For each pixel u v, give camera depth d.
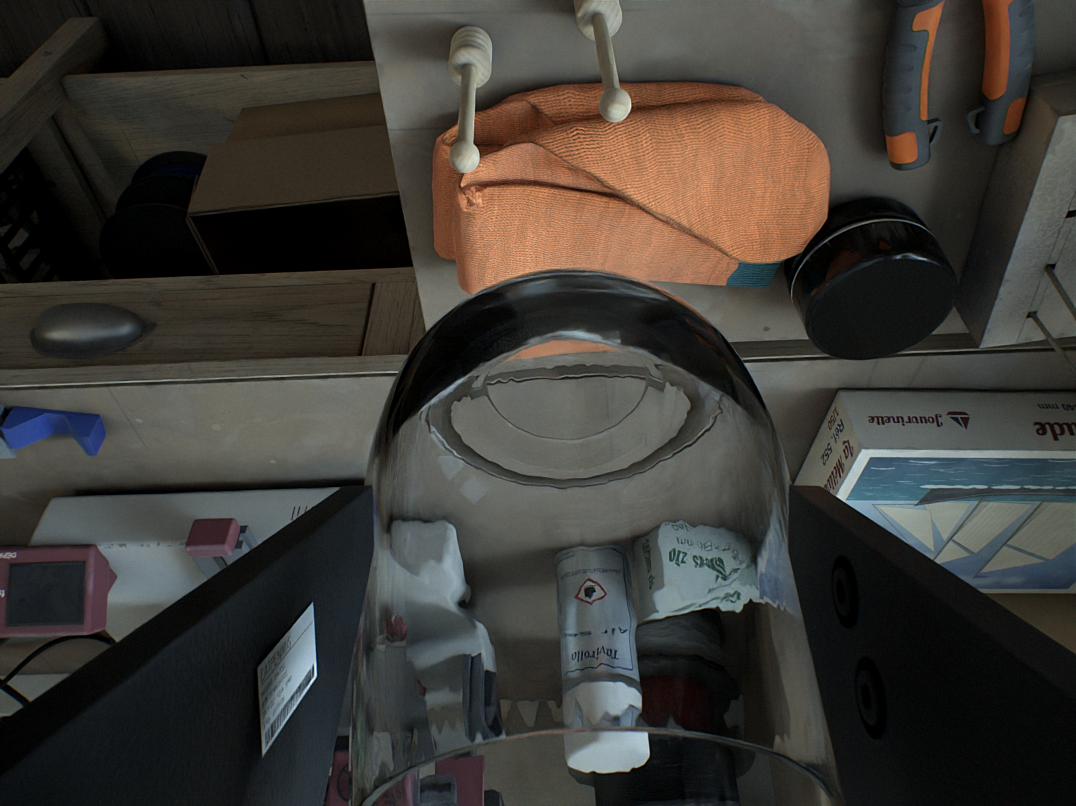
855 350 0.454
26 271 1.092
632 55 0.379
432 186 0.419
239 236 1.004
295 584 0.085
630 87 0.381
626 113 0.285
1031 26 0.354
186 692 0.061
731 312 0.504
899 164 0.405
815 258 0.432
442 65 0.381
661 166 0.375
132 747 0.053
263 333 0.625
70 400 0.558
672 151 0.371
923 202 0.443
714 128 0.367
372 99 1.028
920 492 0.553
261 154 0.924
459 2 0.360
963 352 0.537
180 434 0.588
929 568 0.074
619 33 0.371
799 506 0.107
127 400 0.559
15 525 0.676
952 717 0.064
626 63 0.382
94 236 1.208
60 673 0.907
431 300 0.493
